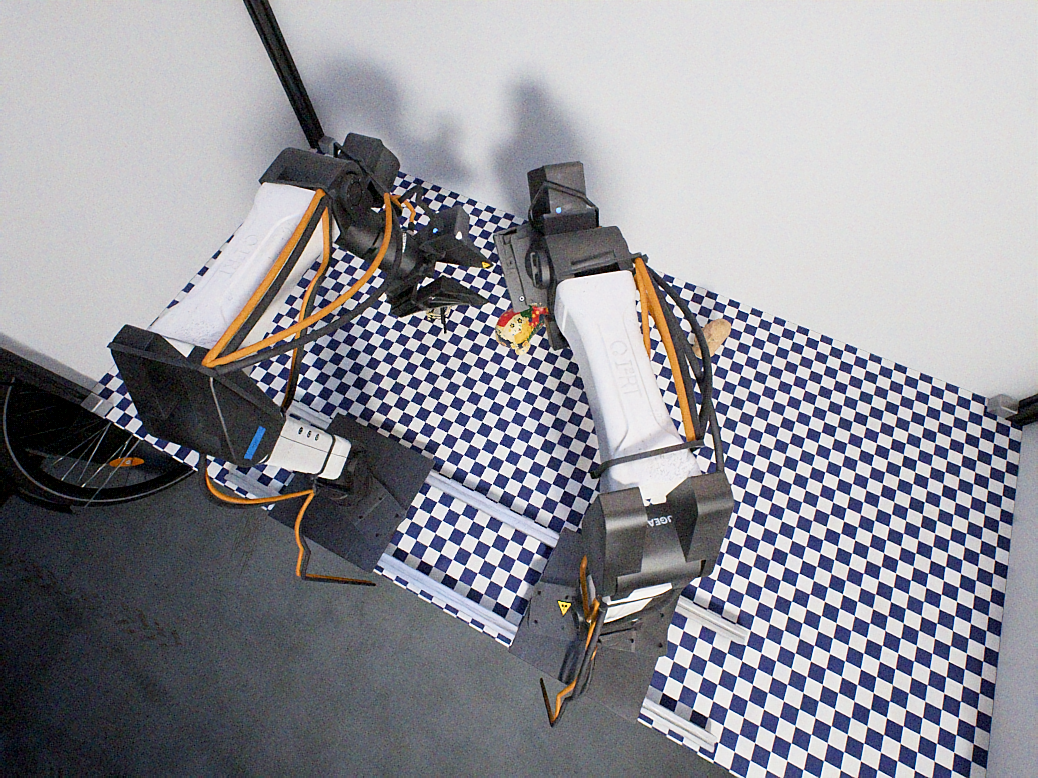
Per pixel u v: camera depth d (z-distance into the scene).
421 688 1.399
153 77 0.777
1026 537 0.759
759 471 0.830
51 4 0.634
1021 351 0.768
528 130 0.844
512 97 0.802
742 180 0.740
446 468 0.836
